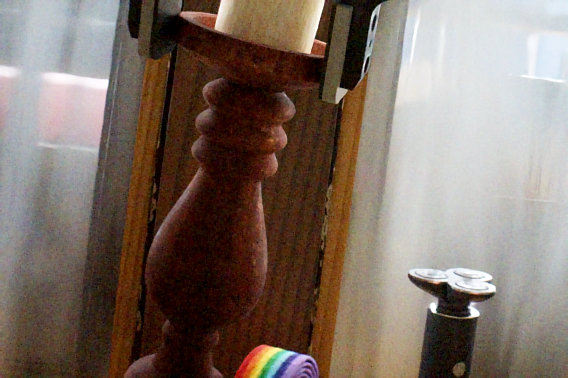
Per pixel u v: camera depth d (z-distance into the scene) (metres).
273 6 0.341
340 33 0.317
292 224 0.776
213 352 0.760
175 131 0.762
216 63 0.330
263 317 0.768
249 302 0.353
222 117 0.349
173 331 0.357
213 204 0.348
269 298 0.770
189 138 0.763
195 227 0.346
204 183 0.352
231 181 0.351
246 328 0.765
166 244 0.348
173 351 0.358
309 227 0.778
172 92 0.763
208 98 0.349
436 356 0.639
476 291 0.625
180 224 0.349
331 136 0.784
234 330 0.763
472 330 0.644
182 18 0.343
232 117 0.347
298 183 0.778
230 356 0.762
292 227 0.776
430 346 0.643
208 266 0.342
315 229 0.779
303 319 0.774
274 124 0.353
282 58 0.327
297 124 0.780
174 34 0.347
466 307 0.648
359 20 0.319
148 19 0.331
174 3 0.344
